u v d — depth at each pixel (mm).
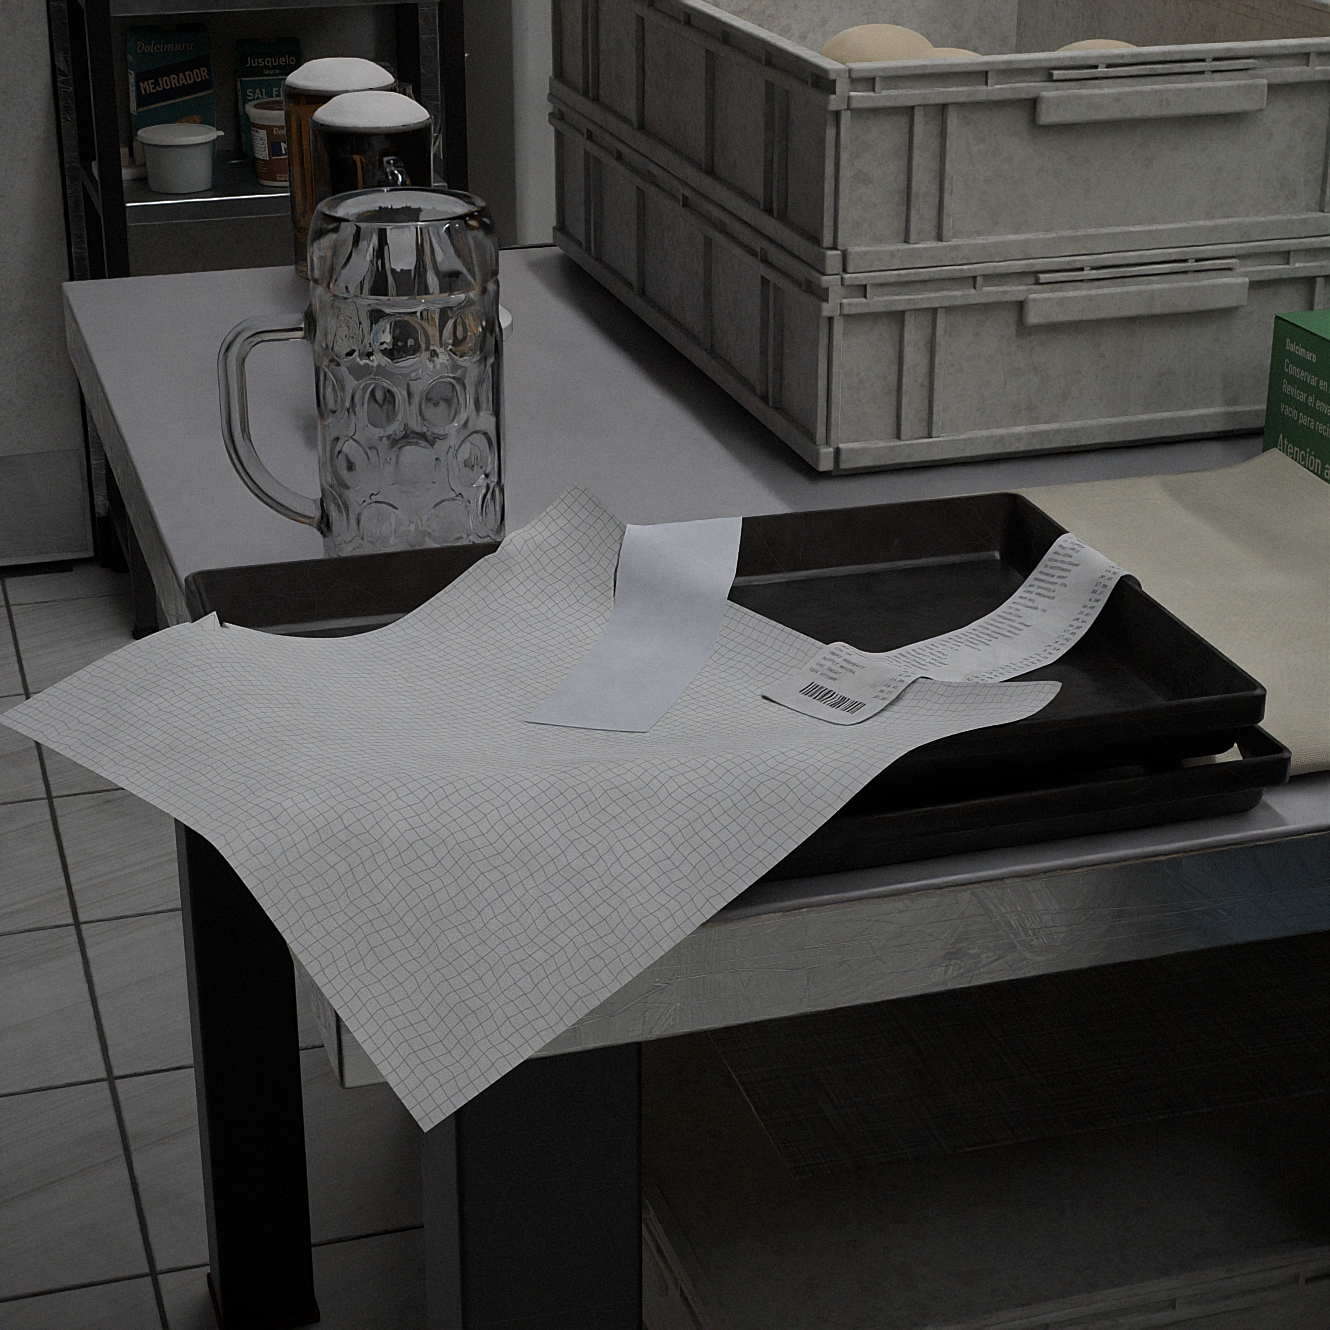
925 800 1124
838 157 1450
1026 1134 1568
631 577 1233
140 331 1829
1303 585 1353
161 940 2883
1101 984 1736
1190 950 1112
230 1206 2184
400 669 1176
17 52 3662
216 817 977
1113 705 1143
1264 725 1148
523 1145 1069
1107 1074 1631
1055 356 1543
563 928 969
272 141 3533
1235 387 1588
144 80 3653
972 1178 1529
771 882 1056
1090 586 1213
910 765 1042
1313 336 1476
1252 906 1114
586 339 1811
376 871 967
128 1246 2354
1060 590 1225
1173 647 1152
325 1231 2376
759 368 1600
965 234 1496
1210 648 1123
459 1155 1063
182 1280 2307
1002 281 1510
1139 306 1535
